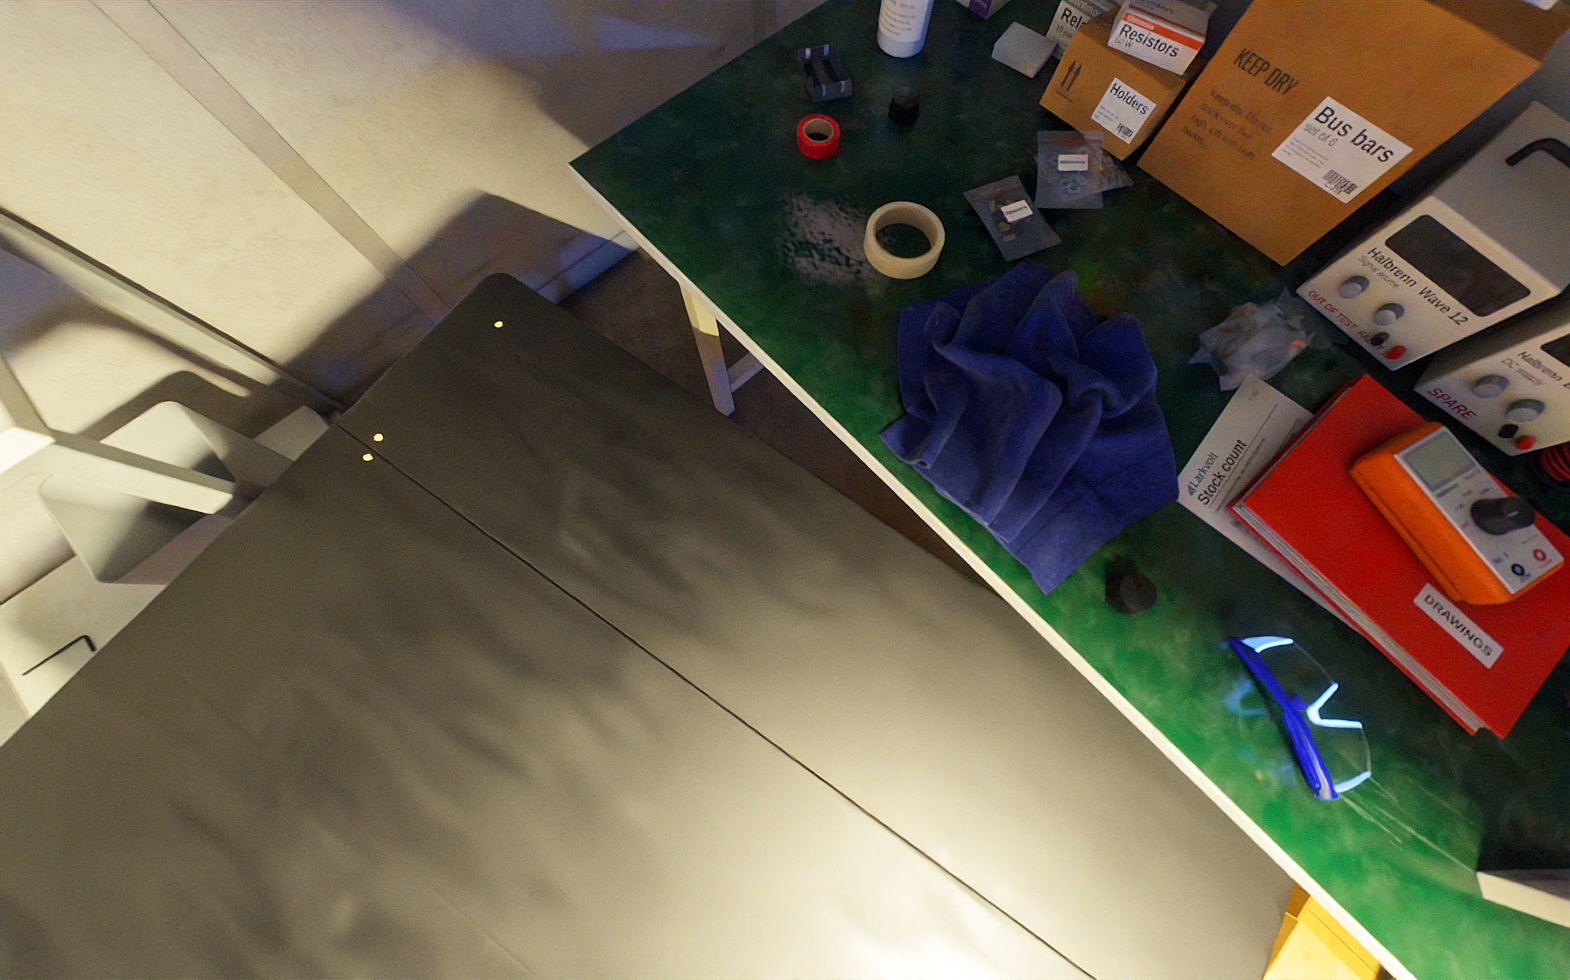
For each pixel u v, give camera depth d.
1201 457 0.594
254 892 0.507
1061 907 0.526
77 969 0.486
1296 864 0.486
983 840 0.540
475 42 0.969
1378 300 0.594
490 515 0.615
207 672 0.559
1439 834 0.496
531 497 0.623
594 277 1.565
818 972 0.504
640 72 1.225
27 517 1.013
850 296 0.637
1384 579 0.535
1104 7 0.682
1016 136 0.716
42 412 0.918
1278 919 0.530
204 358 1.029
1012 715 0.574
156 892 0.504
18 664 1.026
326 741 0.544
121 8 0.684
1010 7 0.785
